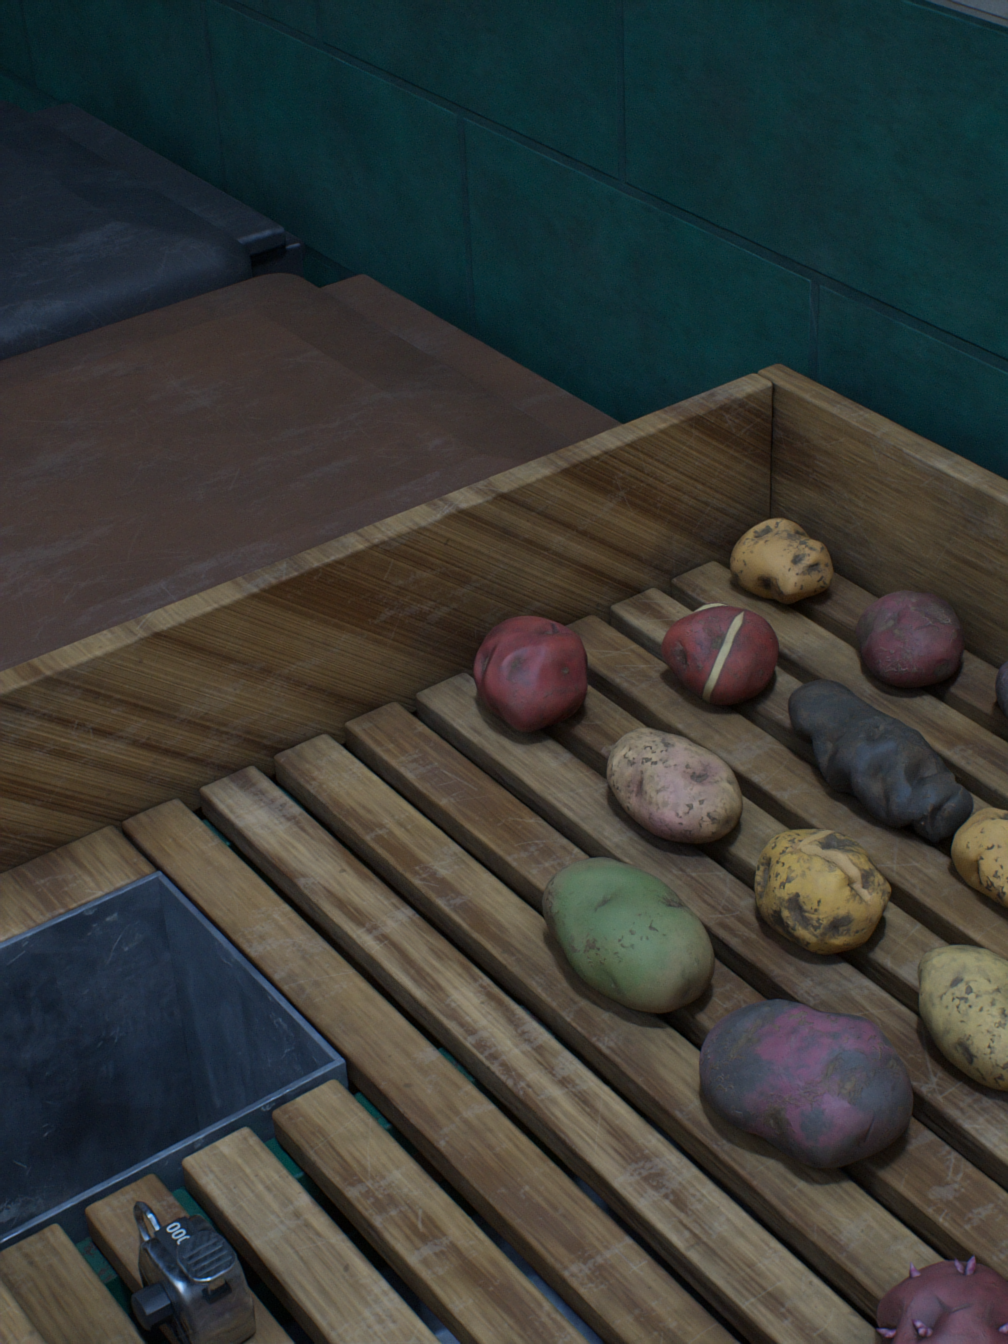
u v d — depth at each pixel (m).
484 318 1.827
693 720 1.347
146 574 1.421
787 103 1.432
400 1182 1.055
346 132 1.900
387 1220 1.036
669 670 1.391
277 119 1.990
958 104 1.311
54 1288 1.012
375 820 1.281
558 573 1.420
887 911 1.197
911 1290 0.935
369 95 1.847
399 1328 0.985
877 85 1.360
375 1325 0.987
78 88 2.313
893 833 1.251
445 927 1.223
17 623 1.391
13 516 1.488
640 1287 0.998
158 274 1.841
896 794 1.234
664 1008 1.118
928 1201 1.031
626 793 1.251
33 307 1.790
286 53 1.934
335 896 1.228
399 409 1.588
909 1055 1.109
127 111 2.237
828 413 1.430
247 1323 0.975
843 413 1.422
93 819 1.283
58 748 1.247
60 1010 1.249
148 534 1.461
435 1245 1.023
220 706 1.303
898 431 1.399
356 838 1.278
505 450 1.538
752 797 1.303
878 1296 0.990
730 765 1.311
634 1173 1.053
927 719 1.337
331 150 1.932
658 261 1.605
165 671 1.268
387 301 1.794
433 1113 1.091
